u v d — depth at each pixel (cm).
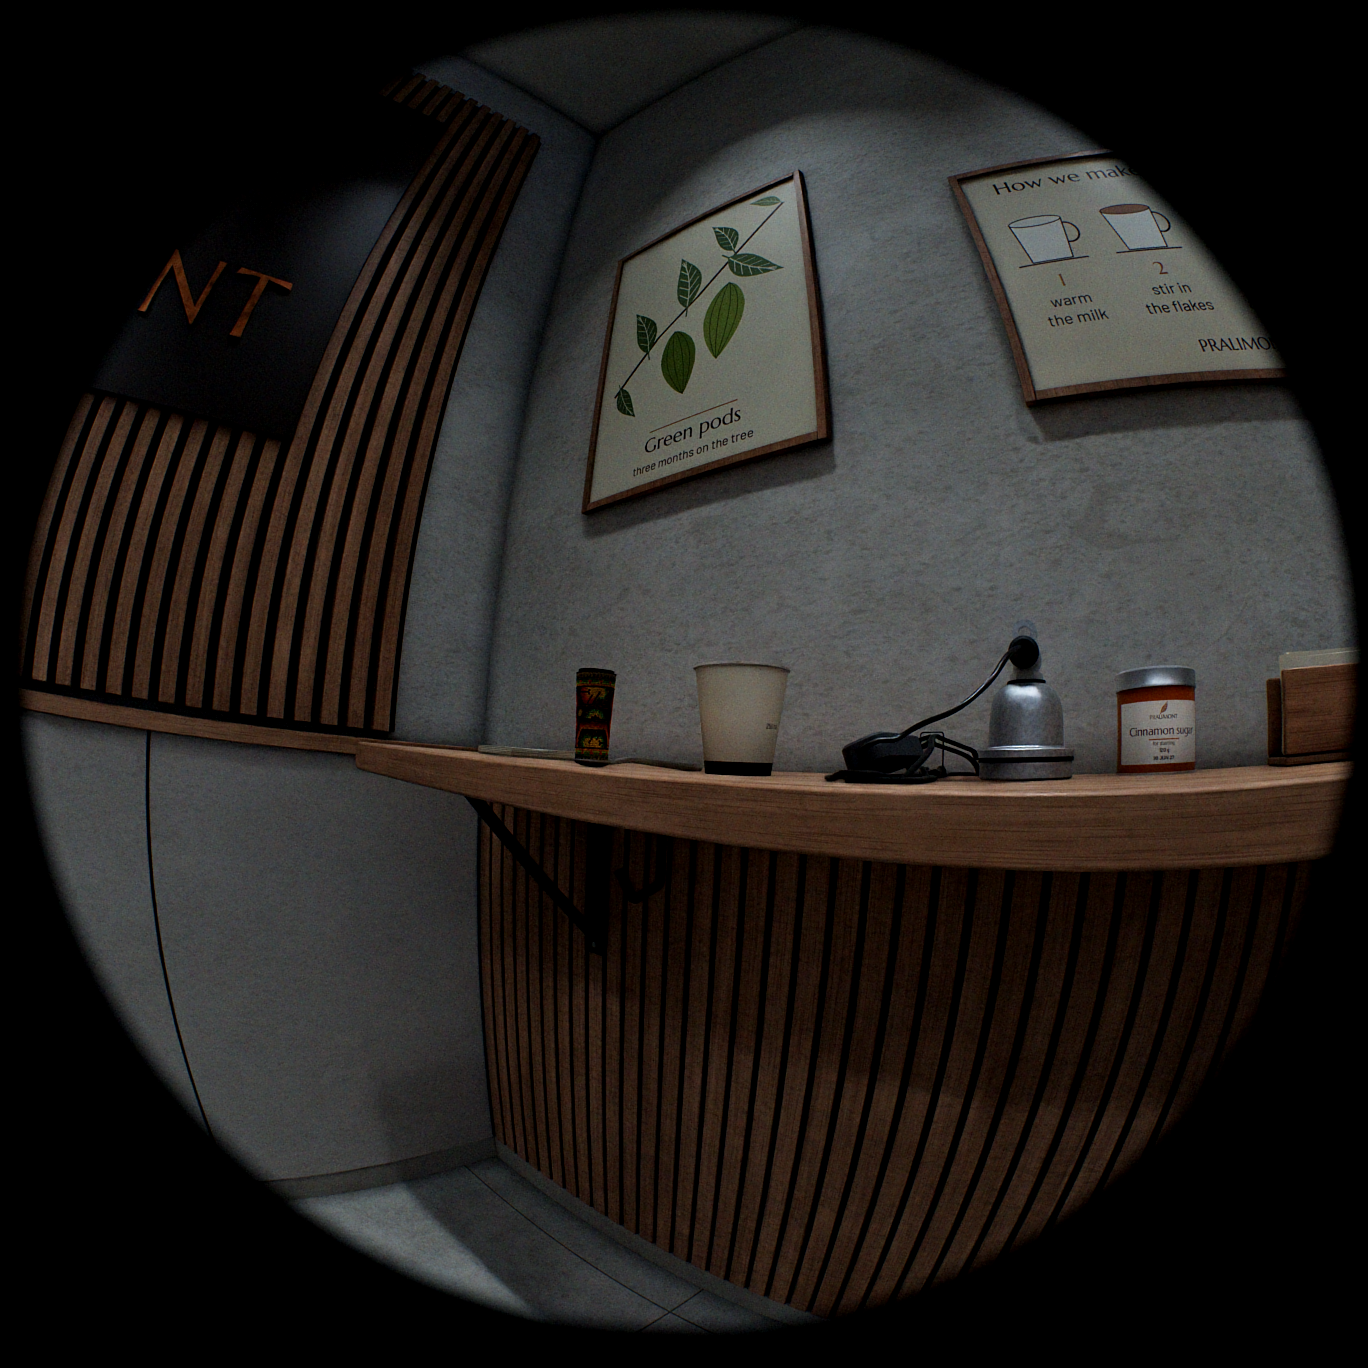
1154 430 45.9
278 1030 71.0
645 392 97.0
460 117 97.7
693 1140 68.2
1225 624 40.4
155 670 64.4
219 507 71.6
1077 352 51.1
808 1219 54.0
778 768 72.1
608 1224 75.7
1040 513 54.9
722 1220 61.7
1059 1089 41.1
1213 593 41.4
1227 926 34.3
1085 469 51.5
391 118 81.5
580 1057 84.6
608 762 52.8
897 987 56.1
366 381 91.5
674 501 89.6
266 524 80.1
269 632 80.9
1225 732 39.4
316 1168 66.2
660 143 115.6
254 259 67.2
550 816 95.7
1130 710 38.4
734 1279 57.0
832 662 69.5
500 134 108.7
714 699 49.9
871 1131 53.1
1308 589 33.4
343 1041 80.2
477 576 115.0
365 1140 76.8
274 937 75.0
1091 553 50.9
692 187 101.9
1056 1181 36.7
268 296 71.6
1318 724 25.0
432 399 103.0
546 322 127.8
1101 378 49.3
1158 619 45.5
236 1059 62.7
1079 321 50.7
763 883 69.1
